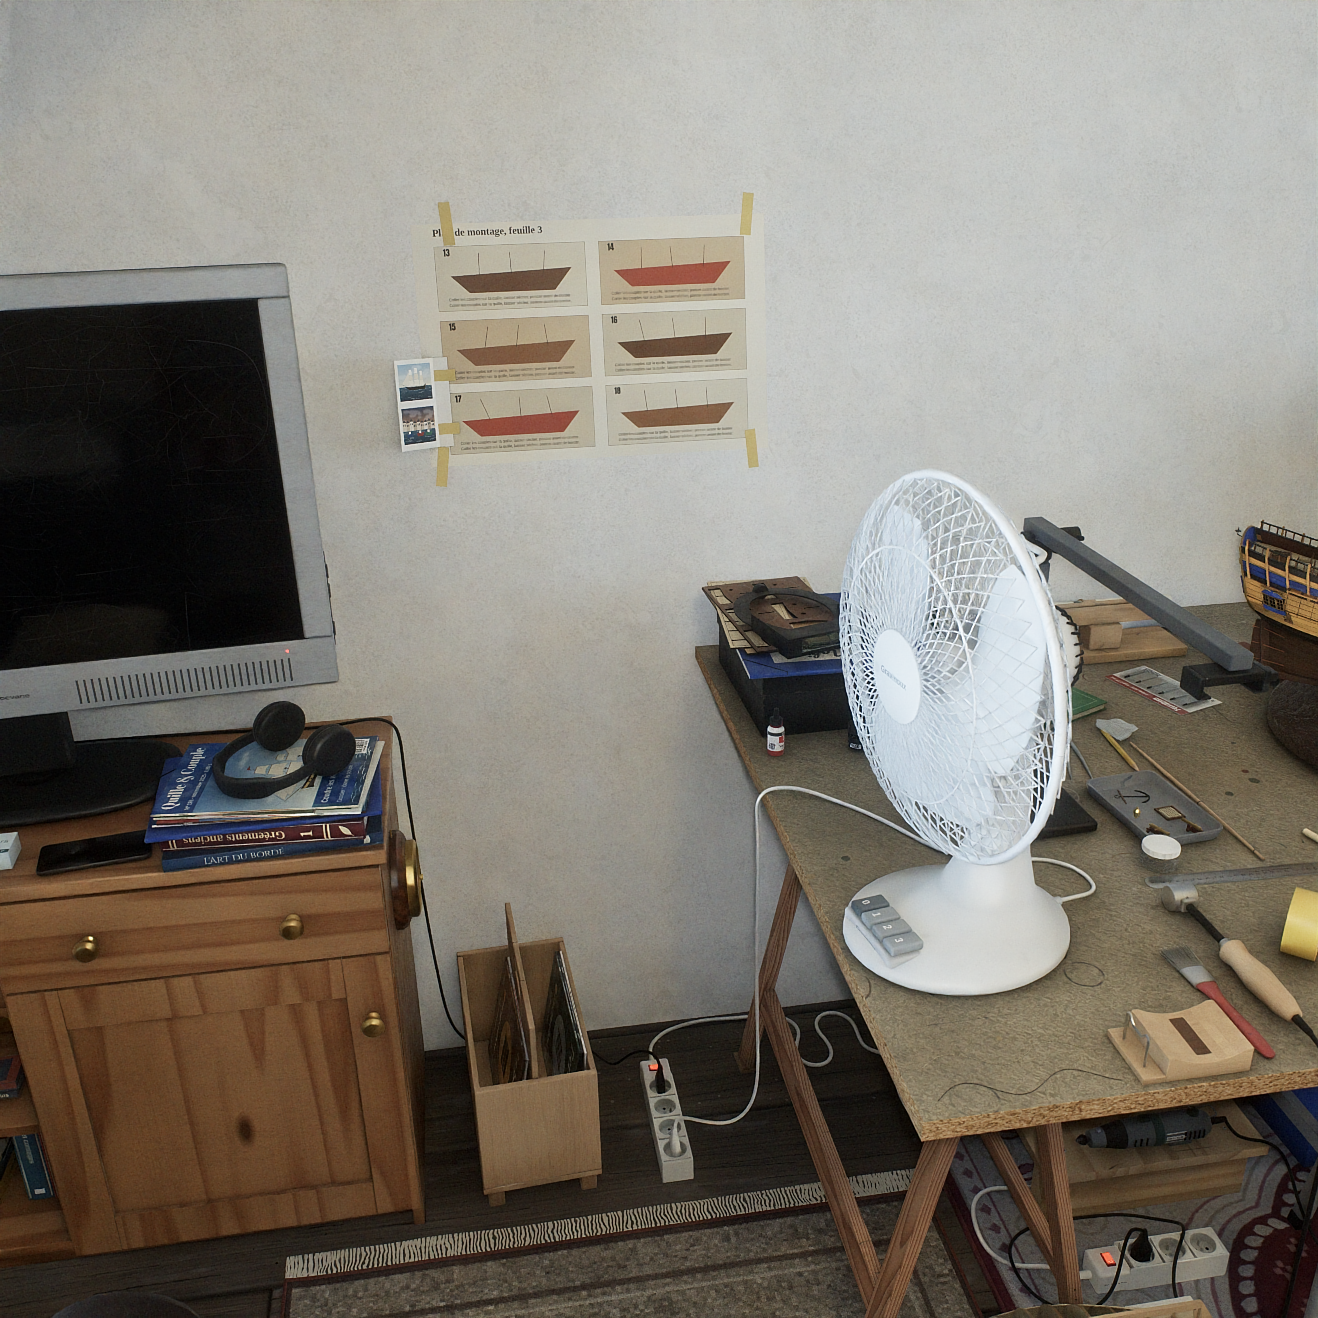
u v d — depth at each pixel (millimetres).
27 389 1768
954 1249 2112
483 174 2162
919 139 2259
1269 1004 1440
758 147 2220
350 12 2068
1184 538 2536
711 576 2404
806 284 2293
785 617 2195
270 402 1849
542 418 2280
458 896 2490
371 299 2185
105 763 2064
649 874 2542
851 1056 2529
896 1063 1387
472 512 2304
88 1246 2056
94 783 2006
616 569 2372
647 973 2597
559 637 2389
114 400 1799
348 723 2206
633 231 2223
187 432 1838
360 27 2076
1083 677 2257
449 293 2202
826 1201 2206
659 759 2482
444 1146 2334
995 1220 2155
